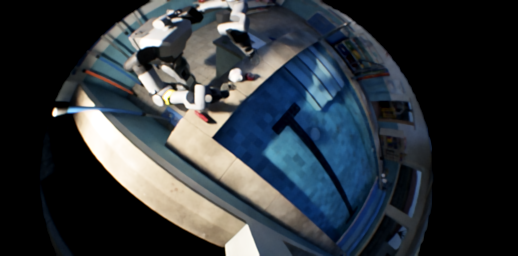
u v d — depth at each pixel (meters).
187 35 0.280
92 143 0.365
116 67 0.456
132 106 1.053
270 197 1.101
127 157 0.459
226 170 0.970
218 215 0.628
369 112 1.023
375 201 1.851
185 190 0.561
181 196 0.567
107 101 0.501
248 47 0.354
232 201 0.867
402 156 1.459
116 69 0.534
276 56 0.710
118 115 0.535
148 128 0.864
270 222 1.061
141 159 0.480
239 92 0.799
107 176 1.472
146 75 0.314
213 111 0.818
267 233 0.757
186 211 0.594
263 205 1.114
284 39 0.625
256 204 1.099
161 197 0.551
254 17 0.876
